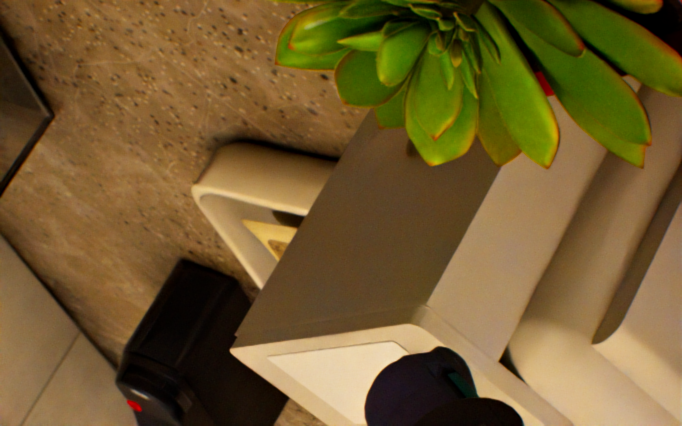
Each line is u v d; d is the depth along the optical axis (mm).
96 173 569
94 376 790
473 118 249
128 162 543
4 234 698
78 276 696
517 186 274
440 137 253
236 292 593
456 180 286
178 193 545
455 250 267
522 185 275
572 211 280
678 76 218
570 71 229
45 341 747
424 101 237
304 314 307
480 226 270
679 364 267
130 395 590
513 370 274
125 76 480
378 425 156
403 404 153
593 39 224
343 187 334
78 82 503
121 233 614
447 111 235
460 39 227
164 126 499
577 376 267
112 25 453
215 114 472
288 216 488
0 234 695
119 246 629
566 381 268
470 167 284
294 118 447
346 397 317
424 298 266
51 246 677
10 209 661
